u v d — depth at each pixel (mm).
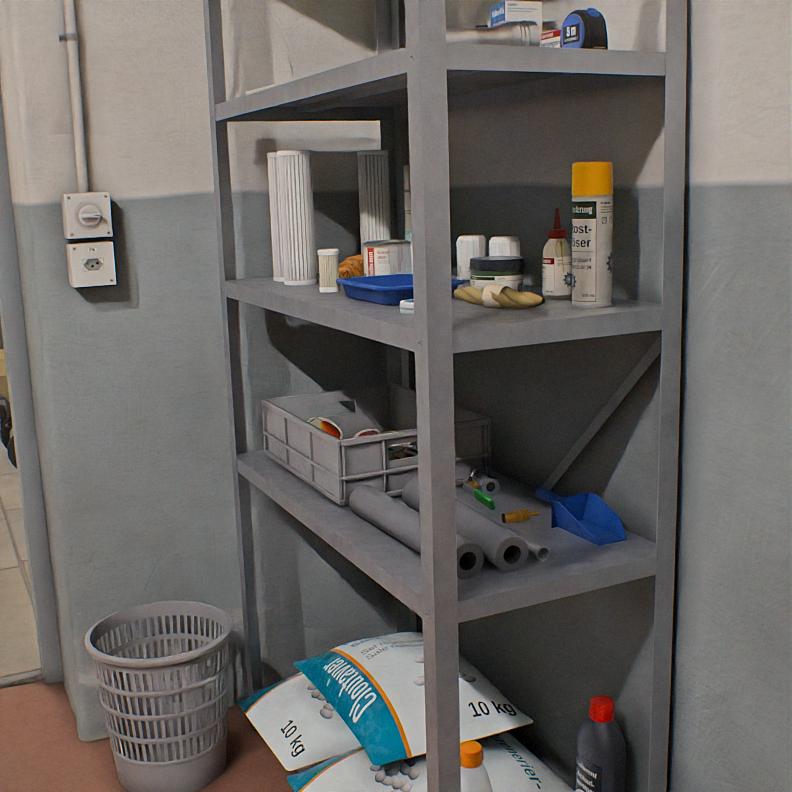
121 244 2037
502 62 1221
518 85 1697
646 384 1516
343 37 2161
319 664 1988
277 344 2218
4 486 4134
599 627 1703
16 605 2920
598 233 1399
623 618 1638
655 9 1395
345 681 1873
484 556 1445
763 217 1268
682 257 1391
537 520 1636
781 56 1206
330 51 2154
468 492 1785
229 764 2076
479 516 1503
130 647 2115
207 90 2055
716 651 1441
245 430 2110
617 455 1599
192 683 1921
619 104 1493
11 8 1872
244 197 2129
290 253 1870
